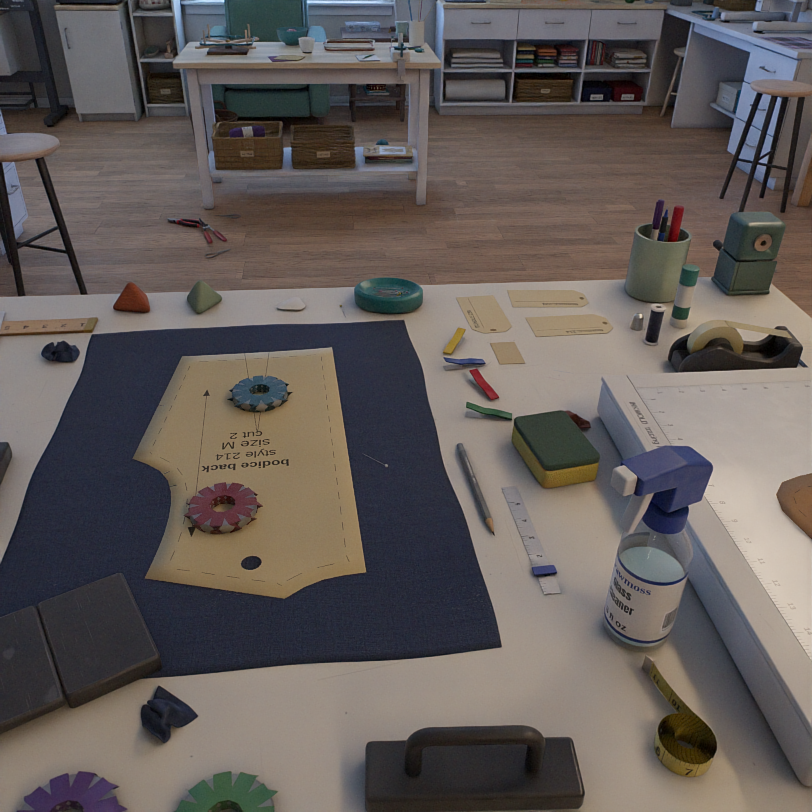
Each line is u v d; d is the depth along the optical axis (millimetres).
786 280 3538
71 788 533
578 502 809
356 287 1175
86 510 784
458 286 1247
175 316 1142
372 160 4285
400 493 815
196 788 534
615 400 875
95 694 600
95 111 5611
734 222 1205
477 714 599
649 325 1083
